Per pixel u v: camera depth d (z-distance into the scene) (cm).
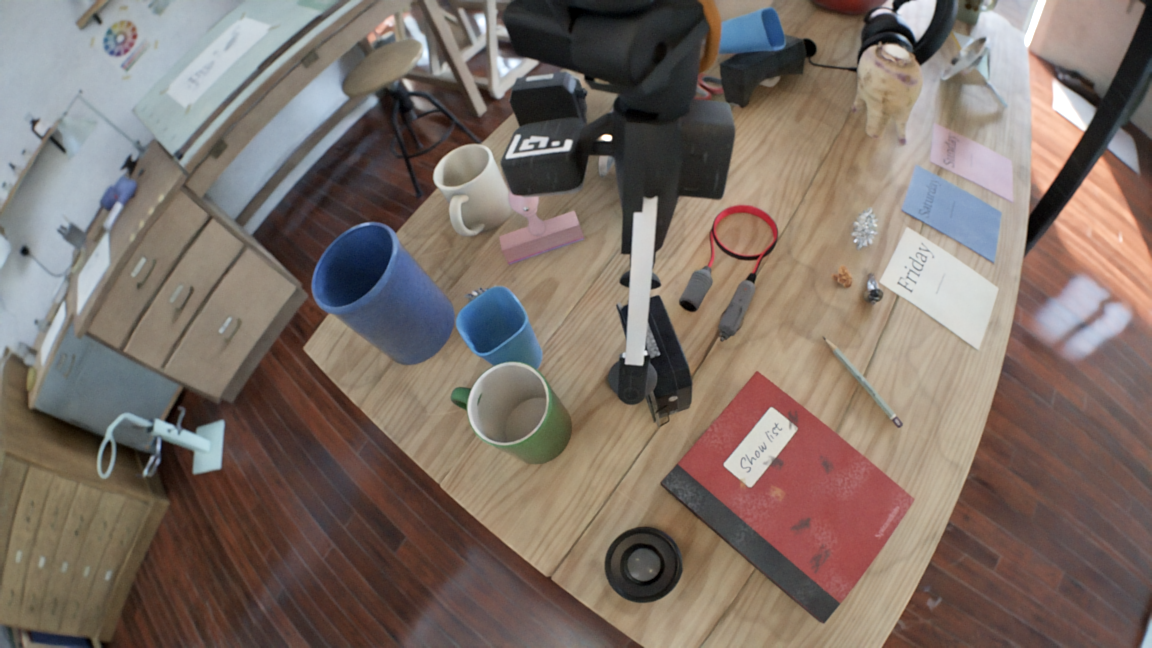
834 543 38.3
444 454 51.9
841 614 37.0
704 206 57.5
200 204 114.7
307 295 171.4
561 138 27.0
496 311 49.6
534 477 48.8
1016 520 90.0
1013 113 53.9
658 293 54.0
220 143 109.8
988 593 85.4
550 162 25.9
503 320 51.2
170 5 106.6
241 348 152.1
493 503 48.6
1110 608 67.0
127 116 119.0
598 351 52.8
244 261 137.7
